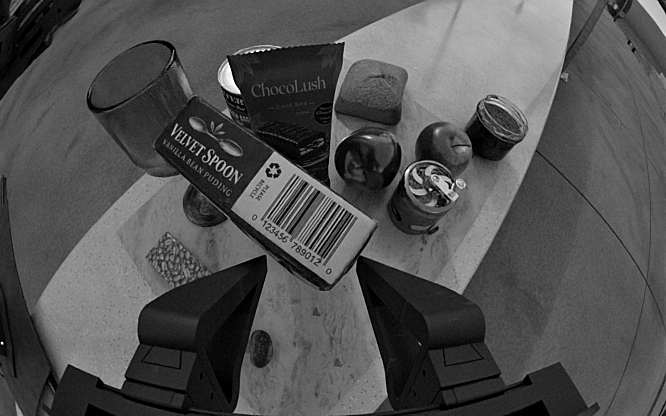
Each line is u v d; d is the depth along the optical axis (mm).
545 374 58
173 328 62
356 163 304
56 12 63
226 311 85
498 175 372
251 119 194
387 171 285
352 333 274
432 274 306
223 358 92
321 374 254
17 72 65
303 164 259
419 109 410
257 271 123
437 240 323
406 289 92
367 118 385
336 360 262
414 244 319
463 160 306
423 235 325
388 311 116
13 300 197
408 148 376
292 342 266
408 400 78
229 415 52
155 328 62
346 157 304
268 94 176
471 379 59
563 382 53
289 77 171
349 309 284
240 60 155
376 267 120
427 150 311
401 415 56
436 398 59
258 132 207
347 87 367
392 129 388
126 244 289
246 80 167
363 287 133
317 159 258
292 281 292
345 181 316
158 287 274
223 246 301
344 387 250
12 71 59
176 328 63
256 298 122
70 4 70
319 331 273
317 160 259
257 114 189
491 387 57
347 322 278
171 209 313
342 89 374
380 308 117
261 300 281
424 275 305
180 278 267
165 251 277
